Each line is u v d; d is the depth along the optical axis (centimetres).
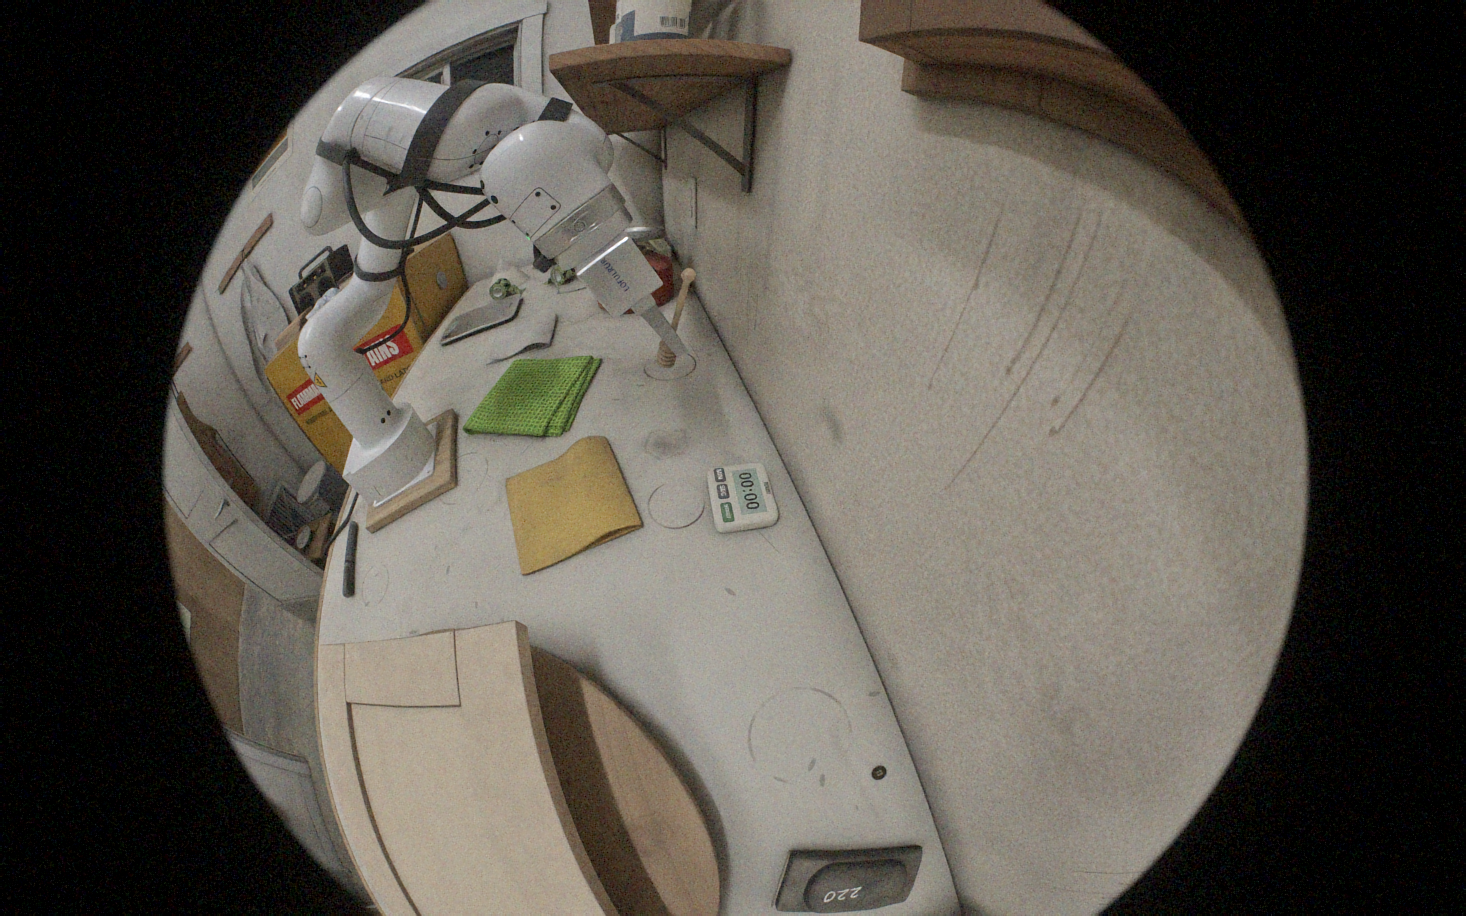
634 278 21.3
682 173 60.0
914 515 20.8
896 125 10.9
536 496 37.8
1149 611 5.7
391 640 16.5
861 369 23.1
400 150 7.7
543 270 21.2
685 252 76.1
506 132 13.2
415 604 27.9
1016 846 8.0
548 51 34.6
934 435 17.7
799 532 37.0
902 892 11.6
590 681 23.8
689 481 40.6
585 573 32.9
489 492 38.2
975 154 8.2
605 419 46.6
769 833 18.5
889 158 12.9
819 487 34.7
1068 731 8.4
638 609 31.1
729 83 21.6
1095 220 5.0
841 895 11.8
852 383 24.7
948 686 18.4
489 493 38.1
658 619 30.6
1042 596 11.4
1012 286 10.1
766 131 23.0
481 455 42.0
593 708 22.0
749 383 50.2
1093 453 8.5
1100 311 6.6
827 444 31.0
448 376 54.6
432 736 13.4
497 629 19.0
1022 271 9.3
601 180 17.2
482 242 83.3
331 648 13.8
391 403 31.8
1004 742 12.6
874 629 28.2
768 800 20.6
